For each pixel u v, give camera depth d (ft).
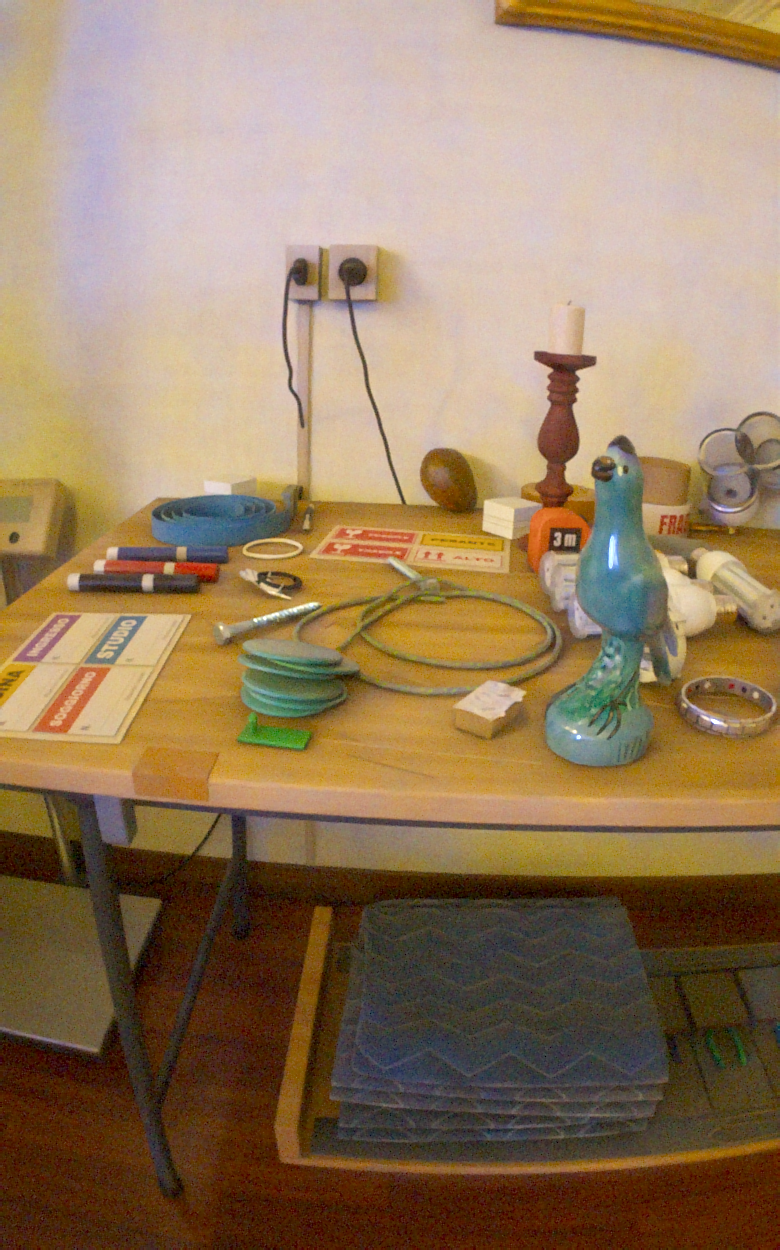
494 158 2.987
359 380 3.404
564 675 1.927
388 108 2.911
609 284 3.185
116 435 3.529
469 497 3.362
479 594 2.410
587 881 4.430
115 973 2.044
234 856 3.904
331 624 2.173
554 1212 2.670
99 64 2.804
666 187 2.990
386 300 3.259
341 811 1.458
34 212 3.096
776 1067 3.128
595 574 1.421
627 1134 2.870
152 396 3.453
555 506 2.862
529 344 3.311
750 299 3.164
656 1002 3.504
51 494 3.386
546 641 2.075
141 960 3.906
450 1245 2.530
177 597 2.337
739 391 3.337
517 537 3.057
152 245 3.173
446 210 3.091
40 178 3.029
